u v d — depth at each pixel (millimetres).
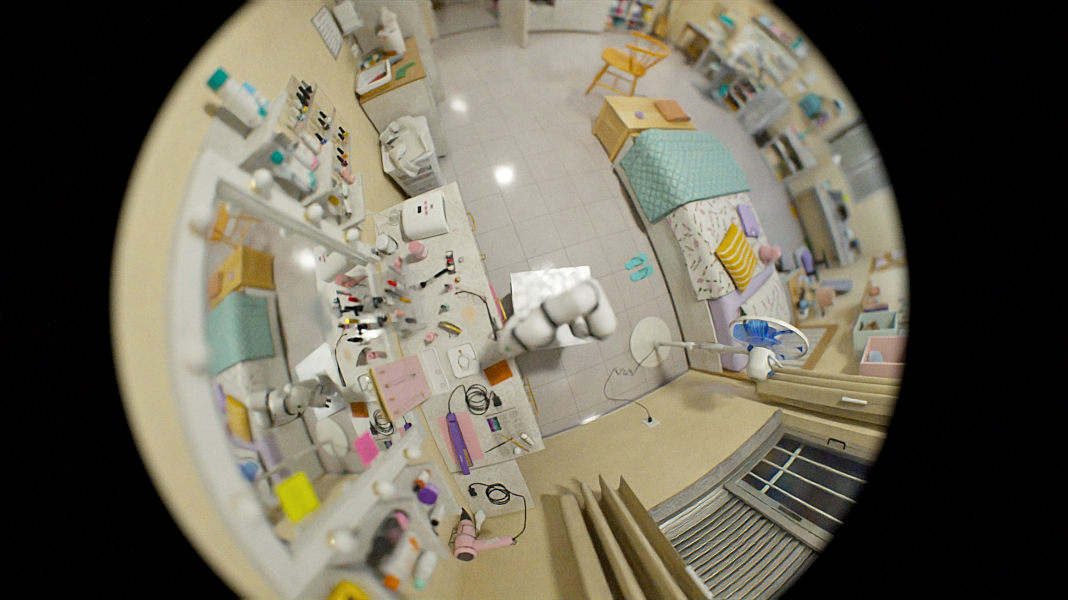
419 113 1262
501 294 1719
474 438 890
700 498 555
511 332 621
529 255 1746
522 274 1100
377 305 723
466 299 951
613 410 1589
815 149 1044
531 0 1622
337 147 731
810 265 1212
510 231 1767
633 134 1374
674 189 1211
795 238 1775
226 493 95
